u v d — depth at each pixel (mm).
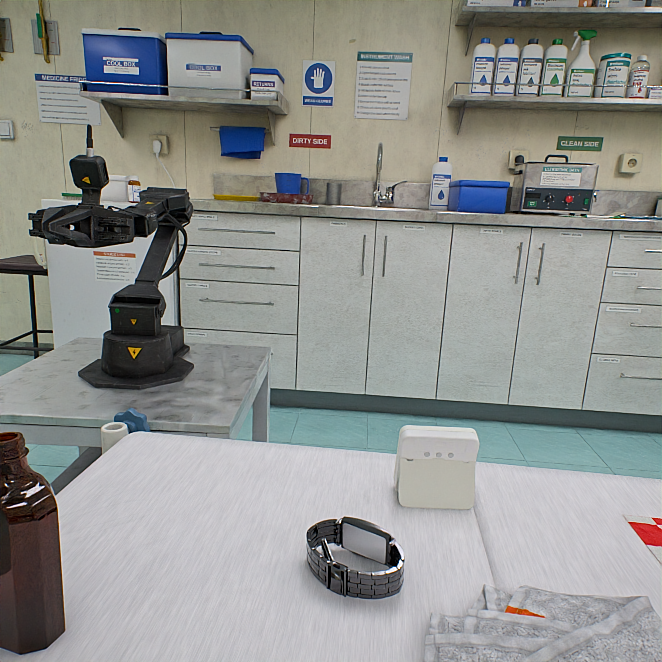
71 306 2239
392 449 2052
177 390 1019
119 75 2357
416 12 2442
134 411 835
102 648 397
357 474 657
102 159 861
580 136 2518
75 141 2682
